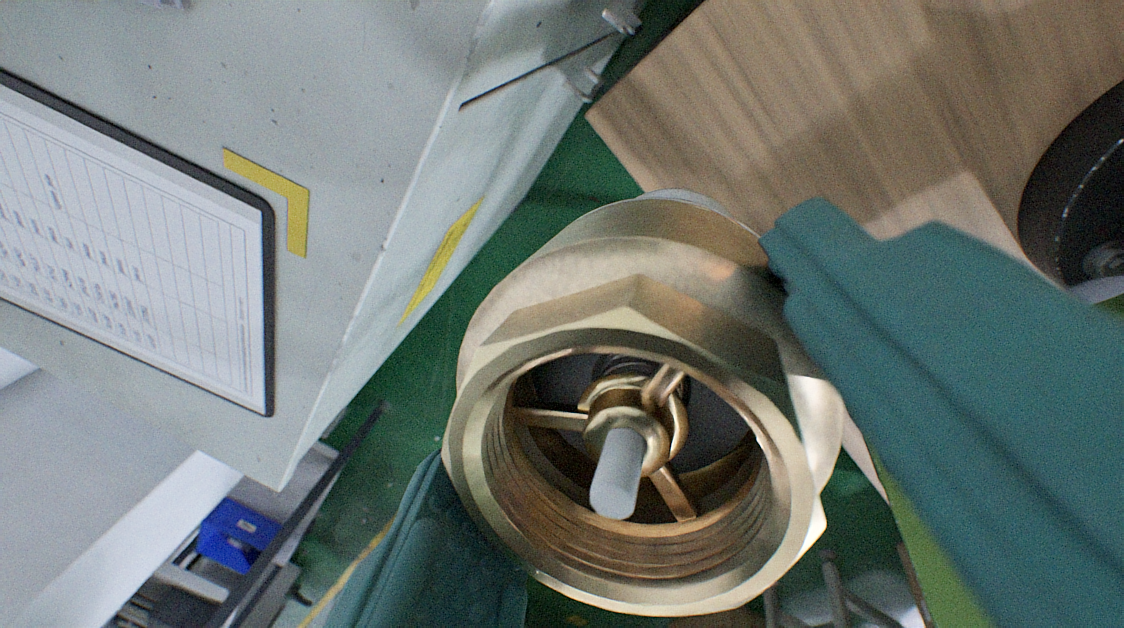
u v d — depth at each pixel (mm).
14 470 667
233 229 287
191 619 1225
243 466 473
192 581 1235
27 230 327
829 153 330
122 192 288
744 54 307
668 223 79
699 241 72
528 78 367
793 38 297
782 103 319
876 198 341
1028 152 306
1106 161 263
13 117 272
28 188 303
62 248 330
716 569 75
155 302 344
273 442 433
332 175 255
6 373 703
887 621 1753
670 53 315
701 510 88
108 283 342
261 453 450
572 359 98
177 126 258
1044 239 303
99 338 386
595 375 102
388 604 67
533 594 2597
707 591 75
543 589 2535
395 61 214
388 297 401
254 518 1994
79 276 344
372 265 286
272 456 449
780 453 60
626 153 360
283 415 403
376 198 258
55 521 659
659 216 83
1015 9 268
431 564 78
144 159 270
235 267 305
